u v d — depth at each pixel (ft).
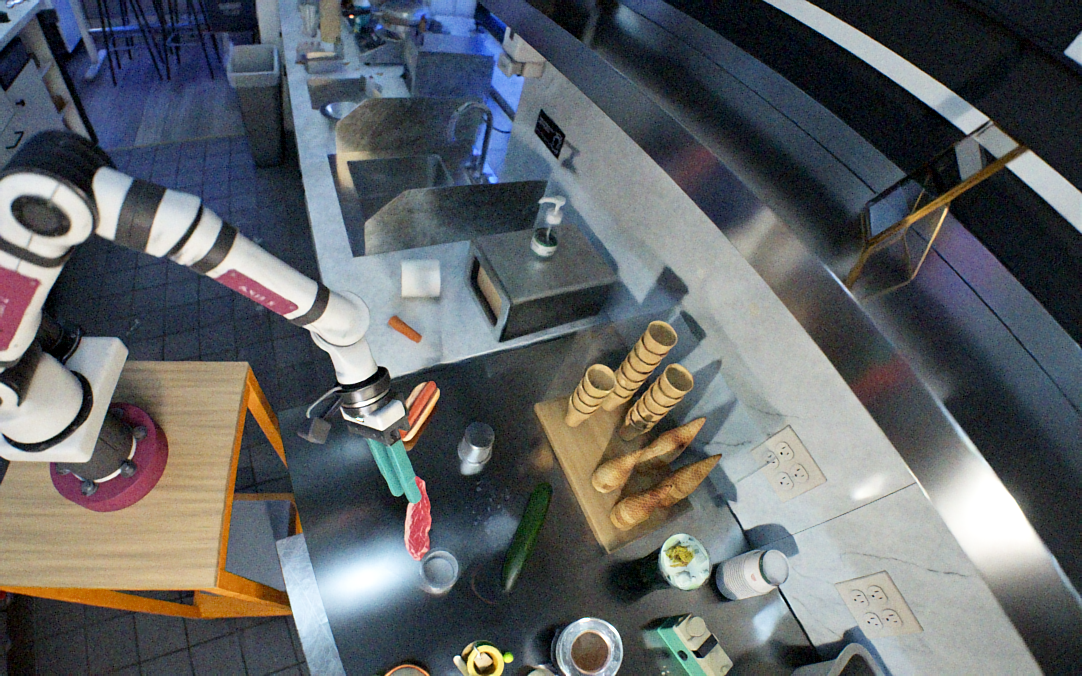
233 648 3.545
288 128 8.718
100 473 1.592
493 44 6.593
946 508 0.865
